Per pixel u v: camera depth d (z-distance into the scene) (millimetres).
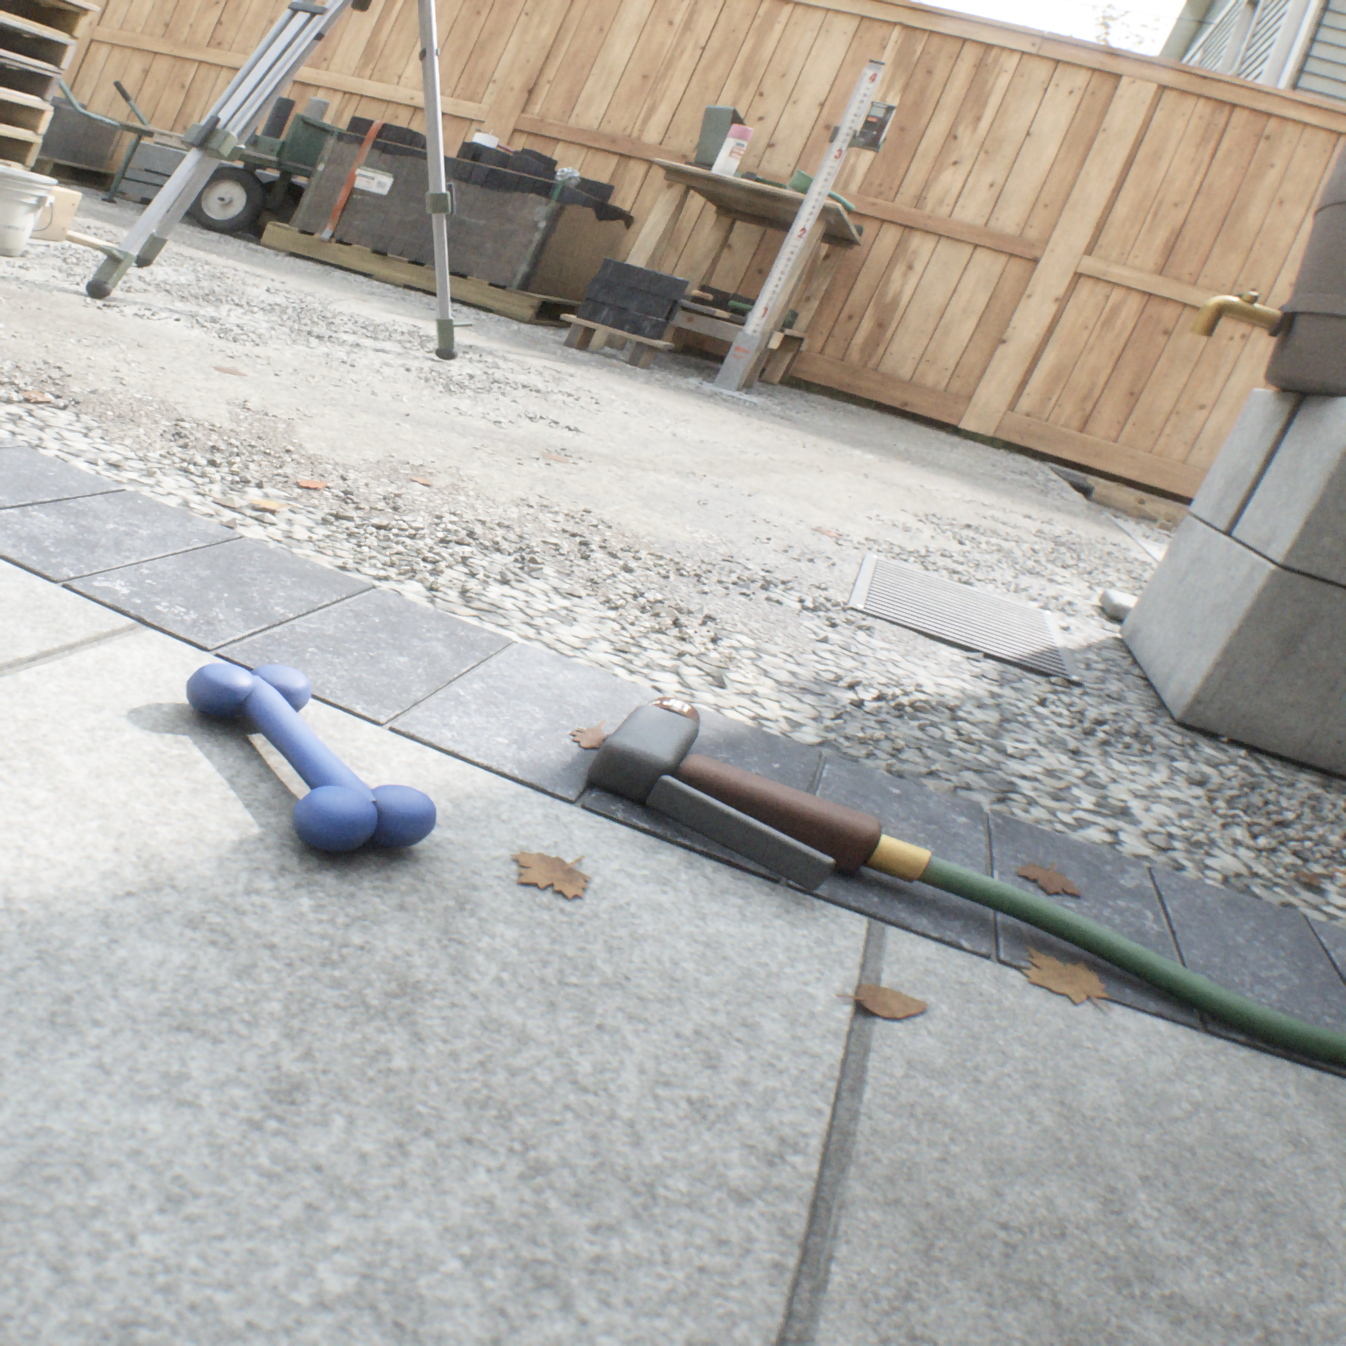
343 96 5647
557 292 4598
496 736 621
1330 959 556
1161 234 4369
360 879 446
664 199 3855
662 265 5123
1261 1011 452
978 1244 296
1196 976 474
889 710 845
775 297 3481
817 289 4590
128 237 1921
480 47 5381
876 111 3307
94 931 368
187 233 4222
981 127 4605
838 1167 329
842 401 4777
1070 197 4476
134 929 375
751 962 448
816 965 455
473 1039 360
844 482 2118
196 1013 339
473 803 536
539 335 3796
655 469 1676
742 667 863
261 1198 267
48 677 549
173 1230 249
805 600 1117
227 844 446
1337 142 4089
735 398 3395
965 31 4587
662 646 872
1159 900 599
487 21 5362
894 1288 273
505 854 495
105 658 589
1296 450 1056
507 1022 373
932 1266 284
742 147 3685
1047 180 4523
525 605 884
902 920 512
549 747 624
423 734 600
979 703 923
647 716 625
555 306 4661
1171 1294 279
